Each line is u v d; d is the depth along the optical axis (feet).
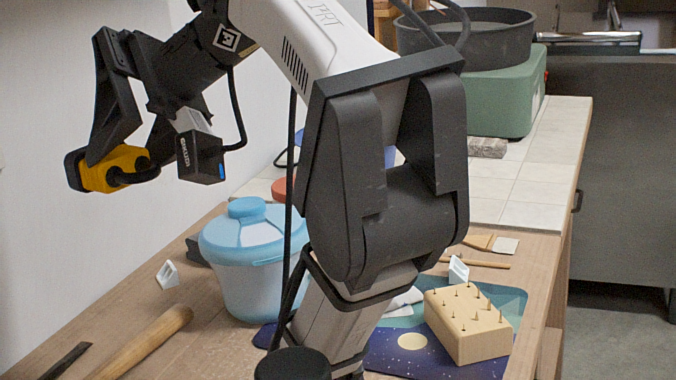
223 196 4.491
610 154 6.866
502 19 5.739
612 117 6.730
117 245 3.567
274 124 5.068
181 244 3.929
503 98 4.958
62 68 3.120
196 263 3.710
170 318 3.069
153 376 2.844
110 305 3.376
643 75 6.506
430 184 1.469
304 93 1.581
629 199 7.221
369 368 2.778
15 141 2.911
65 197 3.202
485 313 2.831
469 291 2.991
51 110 3.080
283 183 3.787
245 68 4.617
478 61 5.027
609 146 6.840
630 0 11.196
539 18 8.934
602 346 7.407
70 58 3.159
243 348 2.980
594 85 6.668
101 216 3.437
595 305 8.119
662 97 6.529
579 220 7.464
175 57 2.098
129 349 2.846
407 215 1.447
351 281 1.520
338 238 1.428
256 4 1.704
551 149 4.909
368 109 1.337
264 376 1.280
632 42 7.332
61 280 3.221
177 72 2.108
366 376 2.753
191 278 3.565
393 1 1.589
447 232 1.504
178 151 2.063
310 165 1.456
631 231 7.341
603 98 6.689
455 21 5.906
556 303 6.558
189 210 4.145
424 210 1.464
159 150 2.343
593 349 7.371
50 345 3.098
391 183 1.471
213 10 1.941
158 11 3.719
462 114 1.436
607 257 7.525
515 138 5.090
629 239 7.380
